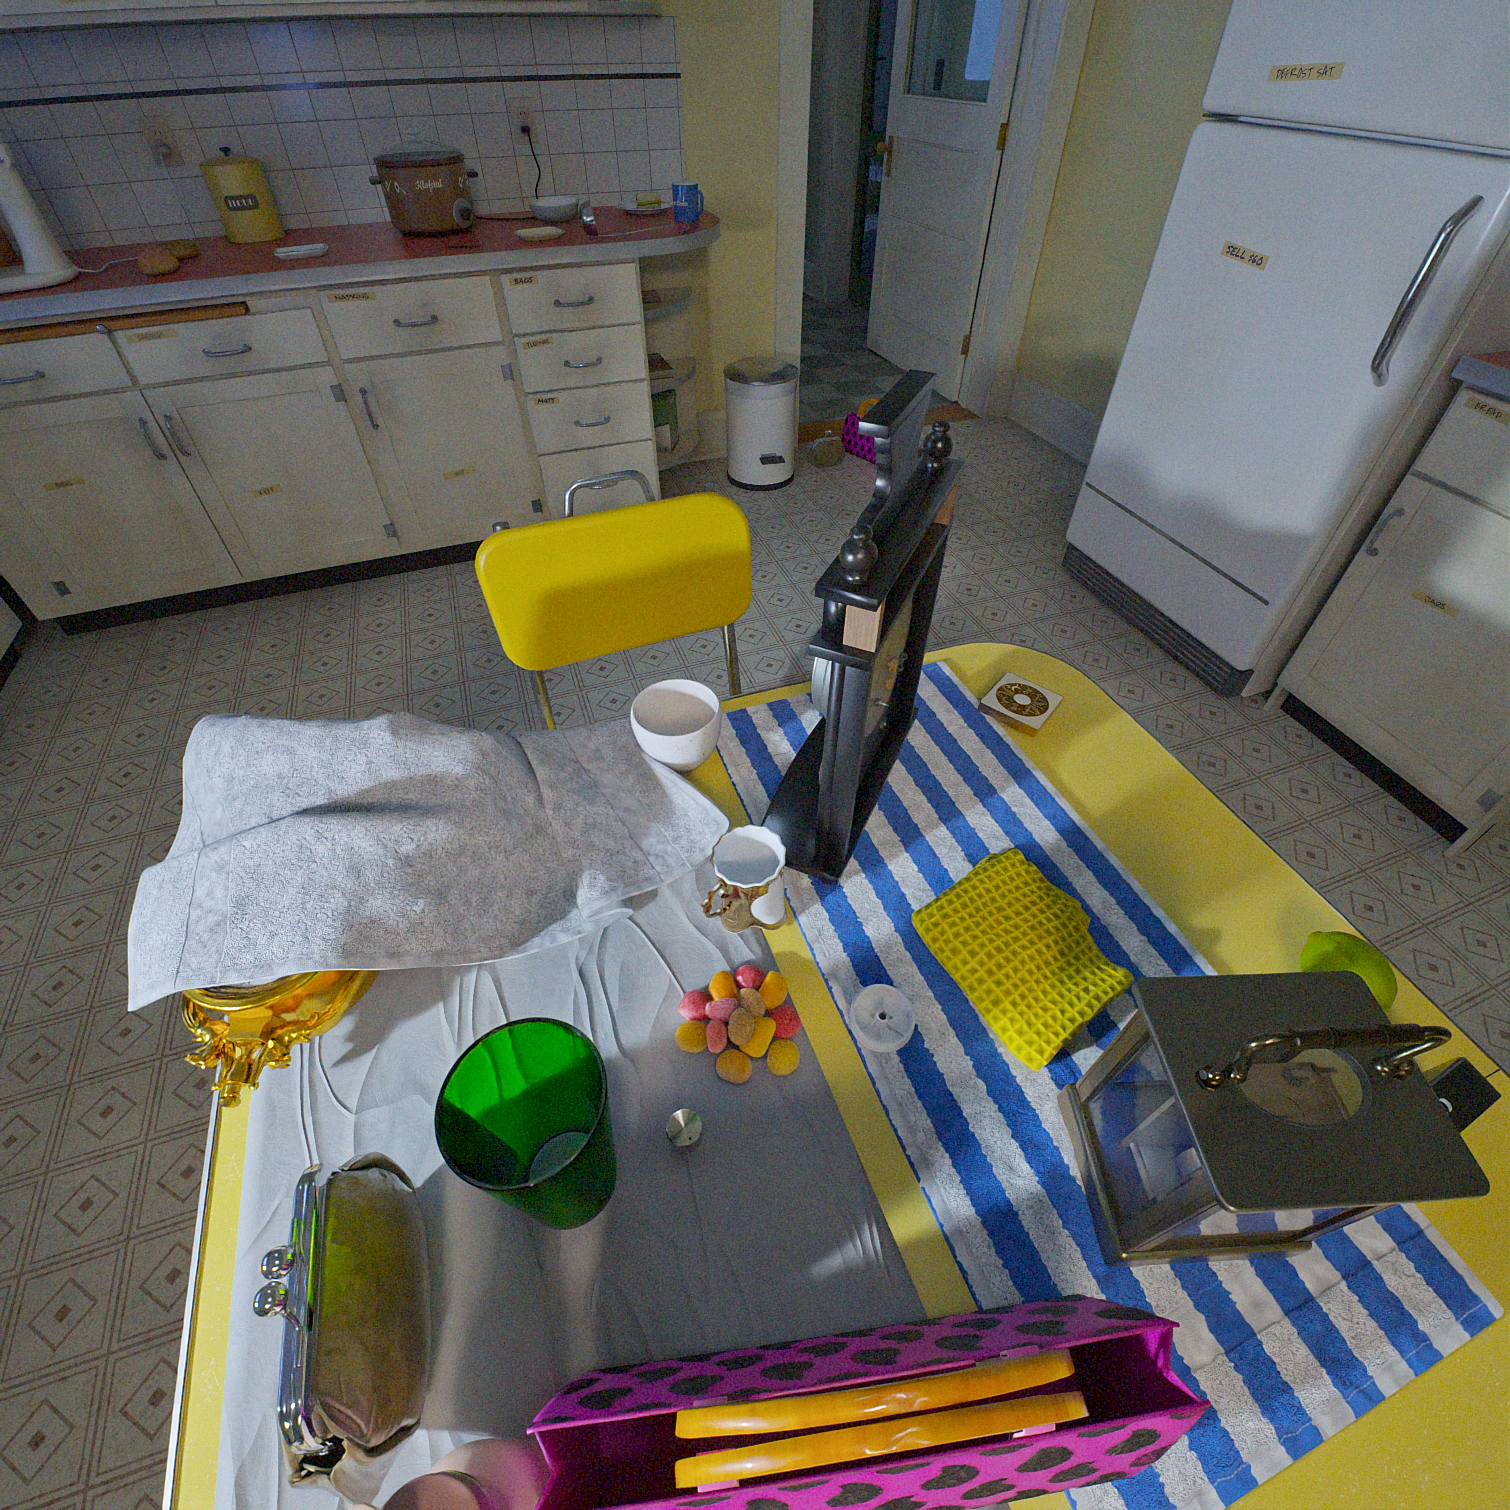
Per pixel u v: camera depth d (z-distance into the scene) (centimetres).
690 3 211.8
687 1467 23.7
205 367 181.8
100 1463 89.9
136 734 188.1
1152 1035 38.1
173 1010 134.6
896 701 75.3
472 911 58.5
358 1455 32.5
